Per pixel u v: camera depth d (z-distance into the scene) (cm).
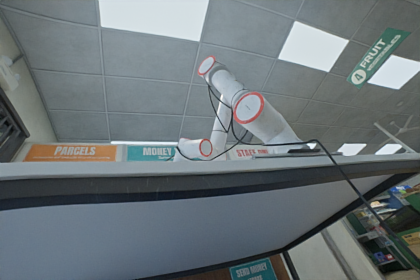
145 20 208.9
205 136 372.9
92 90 252.7
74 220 47.0
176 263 108.4
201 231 73.7
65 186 33.4
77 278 88.0
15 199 30.0
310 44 279.1
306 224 115.7
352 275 195.7
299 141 64.4
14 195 30.1
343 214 111.2
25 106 208.3
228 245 102.2
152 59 244.9
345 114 431.9
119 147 243.2
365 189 94.3
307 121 415.3
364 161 65.2
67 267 72.7
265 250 148.4
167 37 229.0
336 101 390.4
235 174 46.7
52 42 200.8
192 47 246.6
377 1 254.7
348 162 61.8
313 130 445.2
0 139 154.1
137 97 279.4
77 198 33.8
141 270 104.2
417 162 77.6
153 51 237.8
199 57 258.8
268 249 148.6
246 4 221.8
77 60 220.5
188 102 308.2
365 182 84.9
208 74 89.6
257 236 103.2
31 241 49.9
